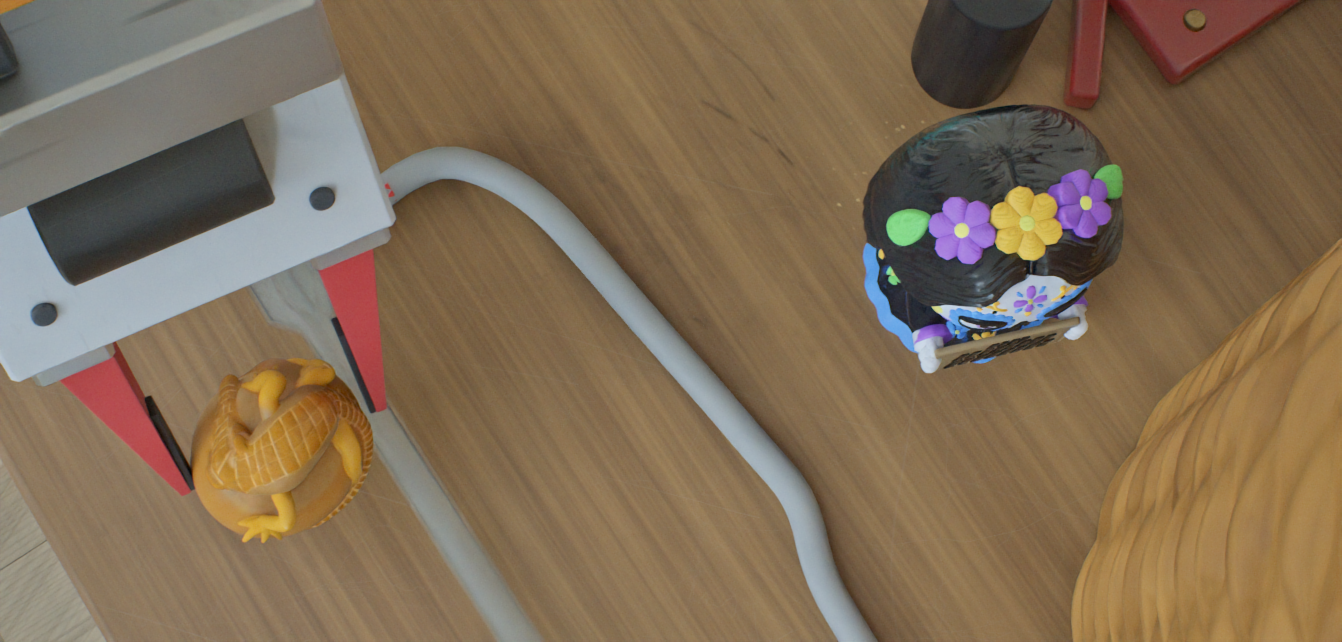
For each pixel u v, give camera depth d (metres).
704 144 0.595
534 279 0.584
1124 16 0.602
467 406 0.575
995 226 0.494
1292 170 0.598
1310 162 0.599
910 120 0.598
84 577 0.560
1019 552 0.569
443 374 0.577
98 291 0.429
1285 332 0.421
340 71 0.346
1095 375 0.582
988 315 0.512
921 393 0.579
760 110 0.598
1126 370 0.582
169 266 0.433
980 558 0.568
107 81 0.320
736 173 0.593
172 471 0.502
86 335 0.436
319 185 0.436
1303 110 0.603
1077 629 0.547
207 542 0.563
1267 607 0.382
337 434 0.504
